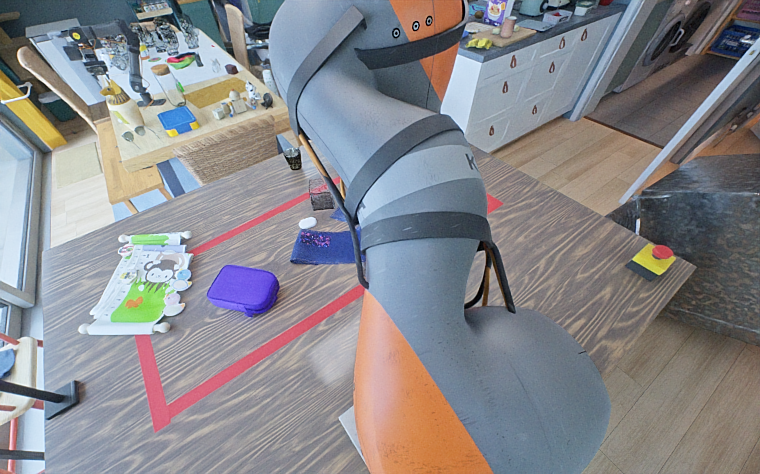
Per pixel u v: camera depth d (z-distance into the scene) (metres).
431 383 0.215
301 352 0.701
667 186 1.356
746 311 1.260
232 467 0.566
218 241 0.937
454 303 0.233
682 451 1.258
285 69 0.300
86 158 2.899
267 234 0.947
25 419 1.442
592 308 0.740
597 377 0.240
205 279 0.846
